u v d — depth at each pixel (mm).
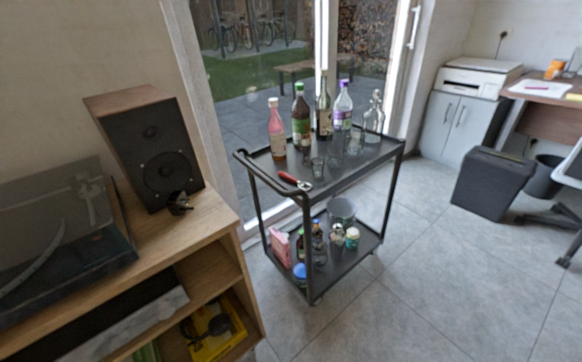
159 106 544
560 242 1415
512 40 1779
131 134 527
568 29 1560
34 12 568
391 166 2152
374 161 905
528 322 1088
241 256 700
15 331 414
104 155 771
